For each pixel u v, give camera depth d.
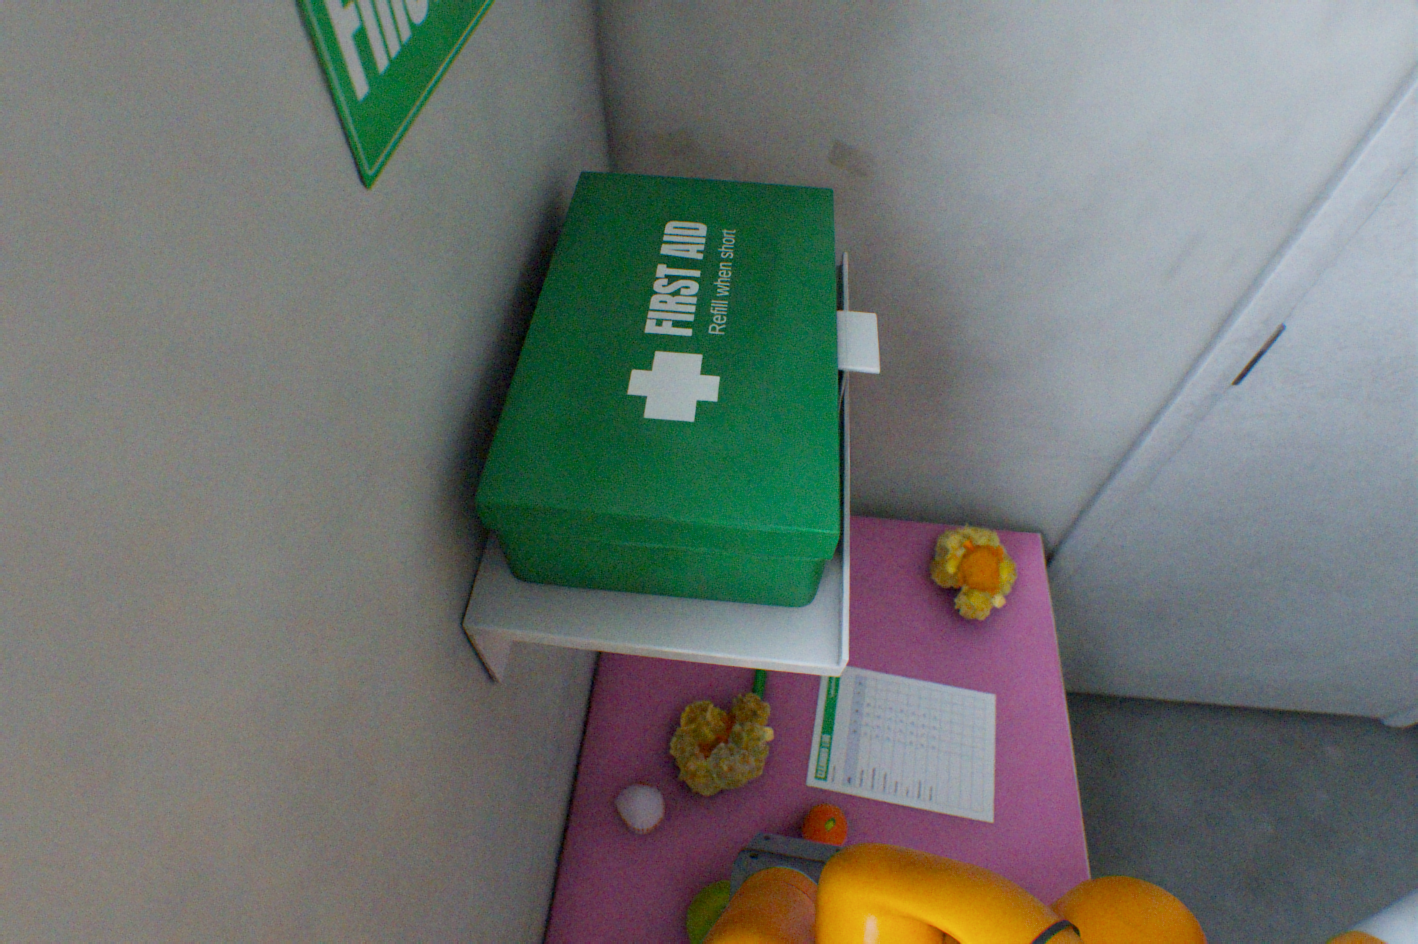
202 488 0.208
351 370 0.285
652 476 0.381
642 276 0.468
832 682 0.898
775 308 0.454
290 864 0.268
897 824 0.806
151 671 0.193
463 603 0.434
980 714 0.877
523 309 0.494
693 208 0.510
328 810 0.294
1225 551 1.130
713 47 0.611
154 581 0.192
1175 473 0.991
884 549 1.007
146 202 0.177
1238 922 1.379
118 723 0.183
